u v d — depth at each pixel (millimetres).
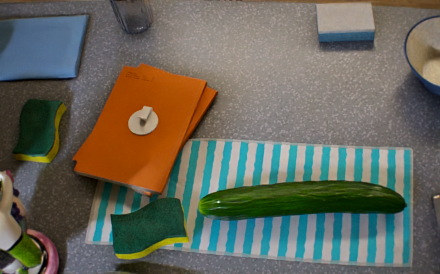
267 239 1017
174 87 1148
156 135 1104
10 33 1285
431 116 1087
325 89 1139
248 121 1126
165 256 1025
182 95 1138
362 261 980
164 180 1061
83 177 1112
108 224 1063
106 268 1026
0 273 994
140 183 1061
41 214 1087
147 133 1105
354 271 975
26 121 1151
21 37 1276
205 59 1201
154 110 1130
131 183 1063
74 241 1056
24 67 1235
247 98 1149
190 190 1075
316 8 1202
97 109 1177
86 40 1260
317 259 991
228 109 1143
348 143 1082
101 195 1090
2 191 854
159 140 1098
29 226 1079
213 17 1248
